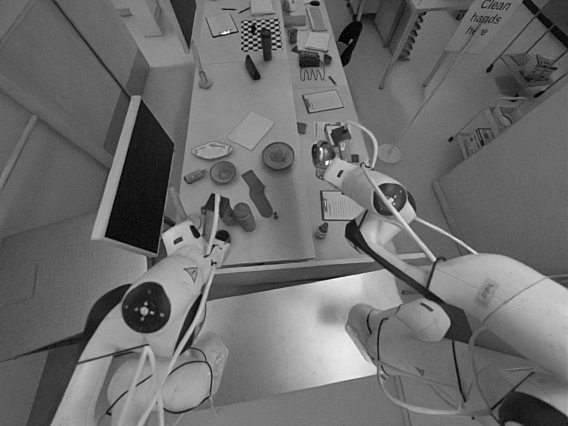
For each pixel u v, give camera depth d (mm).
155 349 321
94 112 2175
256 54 1609
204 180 1175
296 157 1229
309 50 2023
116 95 2504
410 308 585
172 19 954
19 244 1310
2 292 1188
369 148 2548
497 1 1221
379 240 479
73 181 1935
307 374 818
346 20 3622
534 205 1424
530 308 266
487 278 306
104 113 2304
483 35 1370
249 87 1466
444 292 346
